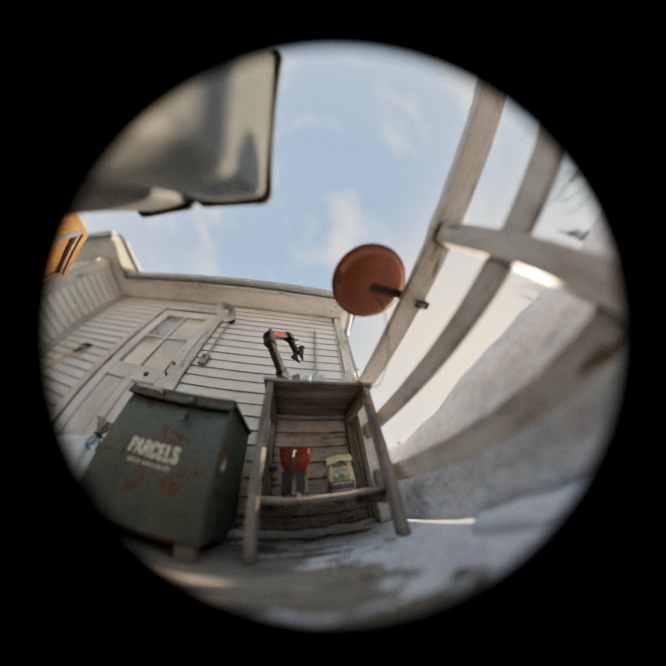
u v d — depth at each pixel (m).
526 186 0.205
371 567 0.217
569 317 0.232
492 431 0.300
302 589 0.150
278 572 0.210
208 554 0.233
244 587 0.133
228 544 0.340
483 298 0.380
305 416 1.134
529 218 0.223
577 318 0.208
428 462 0.477
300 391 0.901
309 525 0.586
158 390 0.469
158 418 0.432
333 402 1.030
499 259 0.313
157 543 0.185
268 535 0.484
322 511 0.656
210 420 0.514
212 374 1.180
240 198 0.365
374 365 1.022
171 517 0.228
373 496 0.602
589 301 0.131
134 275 1.453
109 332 1.045
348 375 1.002
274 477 0.750
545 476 0.173
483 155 0.322
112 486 0.193
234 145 0.174
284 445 0.923
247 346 1.553
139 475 0.265
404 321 0.816
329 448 0.985
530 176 0.186
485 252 0.347
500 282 0.331
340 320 2.395
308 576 0.199
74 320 0.824
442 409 0.790
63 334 0.681
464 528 0.263
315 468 0.855
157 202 0.257
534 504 0.145
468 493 0.350
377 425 0.742
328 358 1.718
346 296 0.750
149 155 0.077
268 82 0.159
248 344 1.584
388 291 0.735
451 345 0.490
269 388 0.774
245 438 0.759
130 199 0.177
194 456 0.394
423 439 0.792
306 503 0.679
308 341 1.859
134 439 0.334
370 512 0.681
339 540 0.437
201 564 0.173
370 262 0.650
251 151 0.233
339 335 2.071
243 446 0.716
